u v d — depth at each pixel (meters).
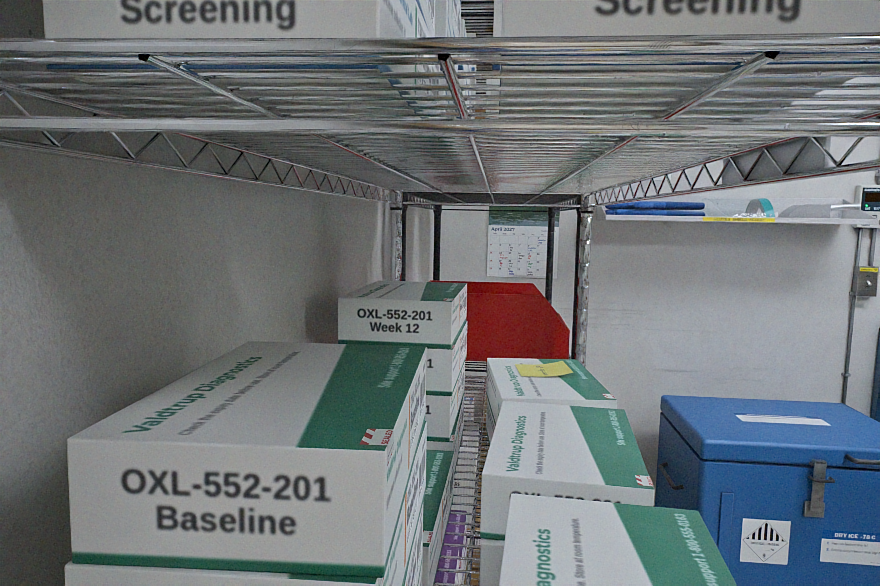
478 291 1.843
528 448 0.634
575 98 0.308
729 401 2.520
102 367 0.412
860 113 0.343
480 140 0.486
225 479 0.291
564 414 0.747
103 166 0.407
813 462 2.028
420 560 0.516
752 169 0.491
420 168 0.765
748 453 2.059
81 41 0.225
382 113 0.367
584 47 0.210
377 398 0.367
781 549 2.085
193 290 0.531
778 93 0.300
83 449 0.294
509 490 0.566
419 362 0.461
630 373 2.721
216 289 0.574
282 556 0.294
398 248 1.393
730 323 2.657
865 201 2.515
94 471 0.295
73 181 0.379
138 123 0.226
